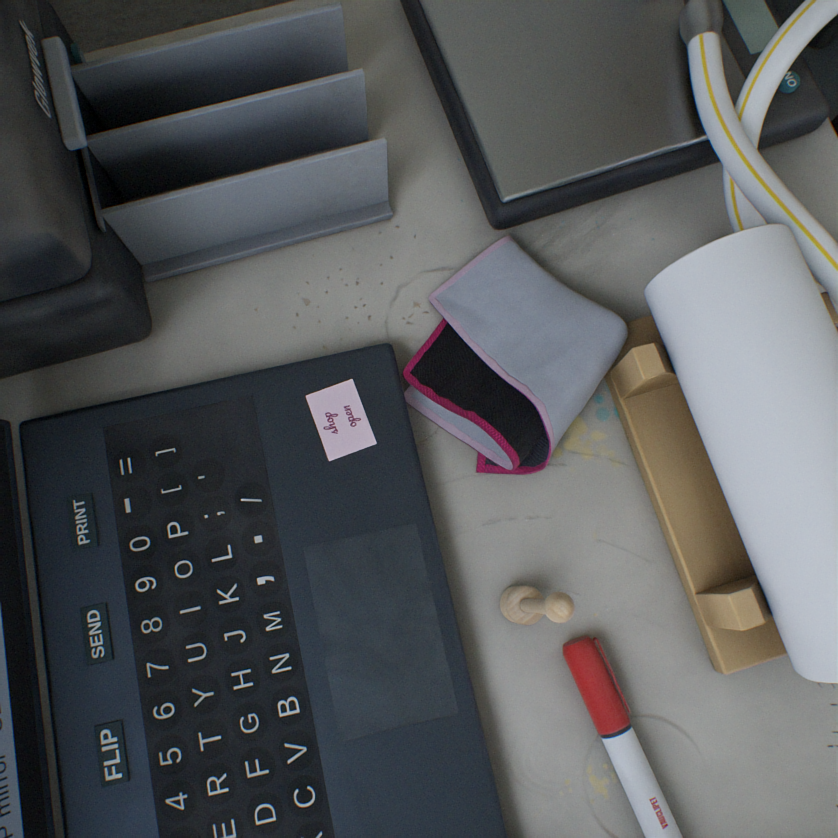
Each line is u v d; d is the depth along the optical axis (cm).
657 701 36.9
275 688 35.4
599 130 40.0
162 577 36.6
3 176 29.1
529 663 37.3
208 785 34.5
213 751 34.8
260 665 35.7
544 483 39.4
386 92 44.7
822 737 36.5
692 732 36.5
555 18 41.6
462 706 35.3
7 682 33.4
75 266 31.5
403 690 35.4
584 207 43.0
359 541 37.0
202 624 36.1
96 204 35.0
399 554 36.8
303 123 40.2
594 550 38.6
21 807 32.4
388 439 38.2
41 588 36.6
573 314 38.8
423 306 41.6
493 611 37.9
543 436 39.7
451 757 34.8
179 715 35.2
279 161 42.8
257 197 38.1
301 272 42.1
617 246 42.4
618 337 38.3
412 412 40.3
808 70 41.8
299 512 37.4
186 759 34.7
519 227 42.7
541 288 39.9
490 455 39.3
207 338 41.3
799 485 30.4
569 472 39.5
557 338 38.3
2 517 35.8
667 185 43.3
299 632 36.1
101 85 39.0
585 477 39.4
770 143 42.3
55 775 36.2
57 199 29.9
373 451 38.1
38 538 37.1
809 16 36.5
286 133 40.6
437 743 34.9
